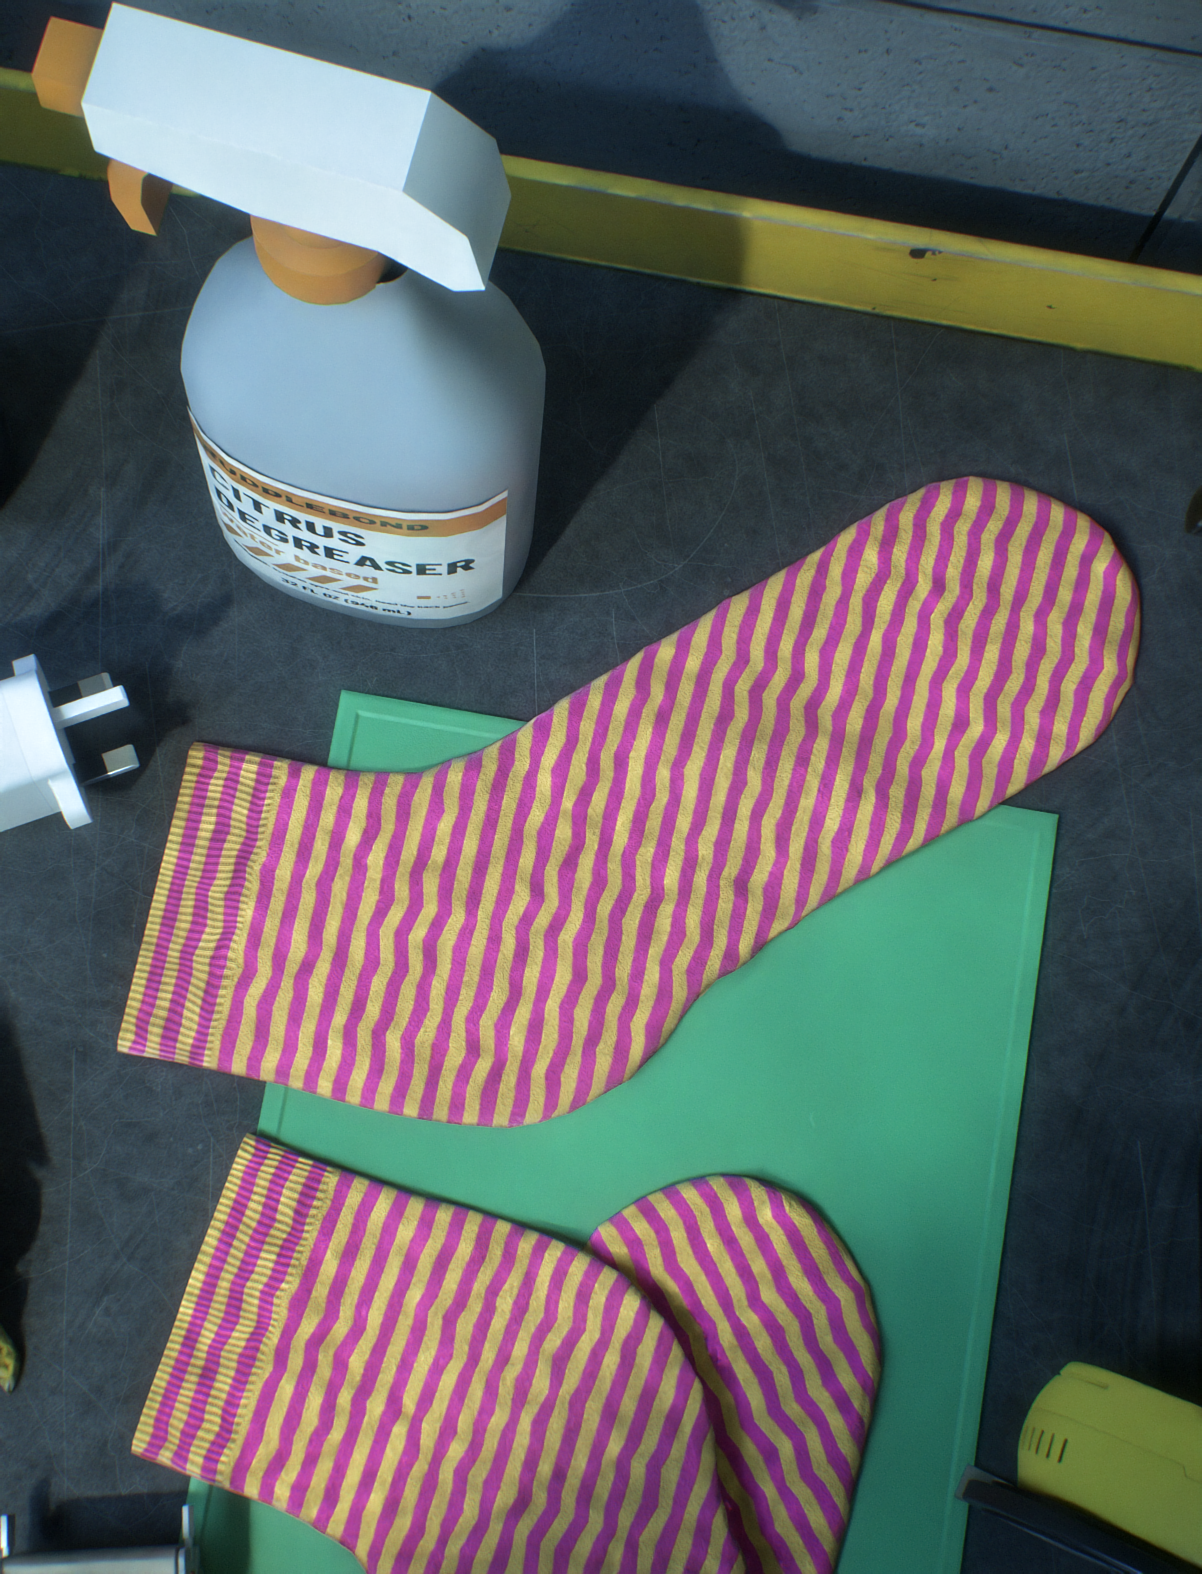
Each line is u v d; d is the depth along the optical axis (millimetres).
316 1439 755
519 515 744
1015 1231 783
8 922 792
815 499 828
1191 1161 789
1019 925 800
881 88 780
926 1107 788
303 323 644
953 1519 763
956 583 817
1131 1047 796
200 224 841
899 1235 780
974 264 800
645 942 789
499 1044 781
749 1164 783
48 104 577
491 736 807
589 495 826
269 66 567
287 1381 758
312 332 646
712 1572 736
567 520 824
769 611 813
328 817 793
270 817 794
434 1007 783
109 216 840
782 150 827
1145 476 834
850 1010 793
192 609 814
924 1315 775
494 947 787
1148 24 723
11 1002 787
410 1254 767
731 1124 785
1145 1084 793
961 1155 785
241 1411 755
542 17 774
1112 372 841
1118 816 810
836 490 829
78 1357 766
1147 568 827
